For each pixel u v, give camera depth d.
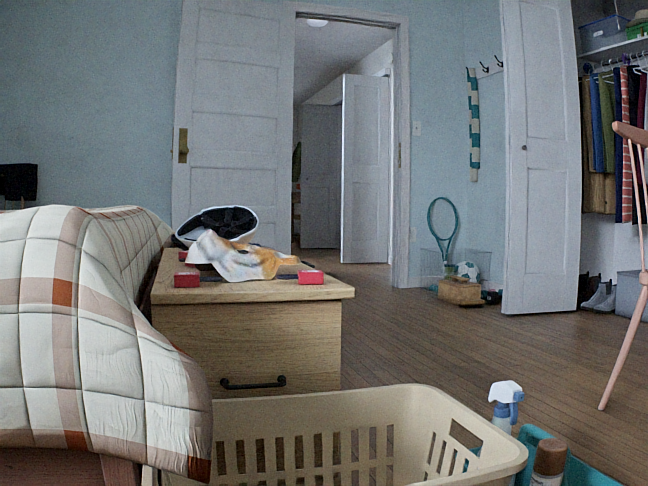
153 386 0.595
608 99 2.827
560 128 2.812
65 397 0.575
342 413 0.941
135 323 0.610
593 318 2.719
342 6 3.617
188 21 3.034
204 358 0.925
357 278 4.404
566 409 1.446
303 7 3.524
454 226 4.007
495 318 2.812
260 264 1.071
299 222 7.907
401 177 3.844
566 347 2.154
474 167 3.815
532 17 2.745
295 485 0.909
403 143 3.825
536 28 2.752
